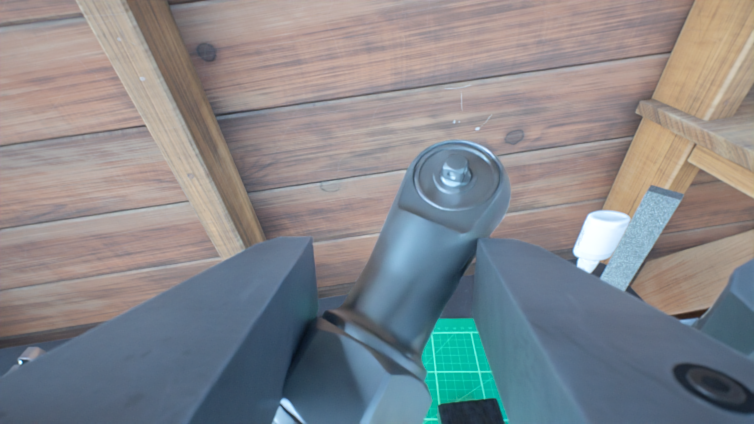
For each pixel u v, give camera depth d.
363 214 0.552
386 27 0.382
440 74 0.422
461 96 0.444
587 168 0.547
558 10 0.392
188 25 0.358
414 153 0.490
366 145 0.473
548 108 0.470
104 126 0.413
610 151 0.531
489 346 0.080
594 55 0.430
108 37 0.282
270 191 0.504
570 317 0.057
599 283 0.068
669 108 0.444
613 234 0.390
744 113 0.413
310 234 0.566
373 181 0.513
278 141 0.453
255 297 0.066
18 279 0.552
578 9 0.394
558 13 0.394
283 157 0.469
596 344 0.051
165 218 0.510
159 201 0.490
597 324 0.055
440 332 0.421
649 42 0.428
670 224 0.662
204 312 0.062
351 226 0.565
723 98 0.391
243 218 0.464
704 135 0.393
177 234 0.532
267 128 0.440
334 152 0.473
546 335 0.053
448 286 0.089
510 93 0.449
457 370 0.382
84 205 0.479
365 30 0.381
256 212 0.524
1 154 0.420
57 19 0.349
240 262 0.082
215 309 0.062
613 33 0.416
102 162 0.442
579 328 0.055
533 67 0.431
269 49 0.381
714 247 0.460
